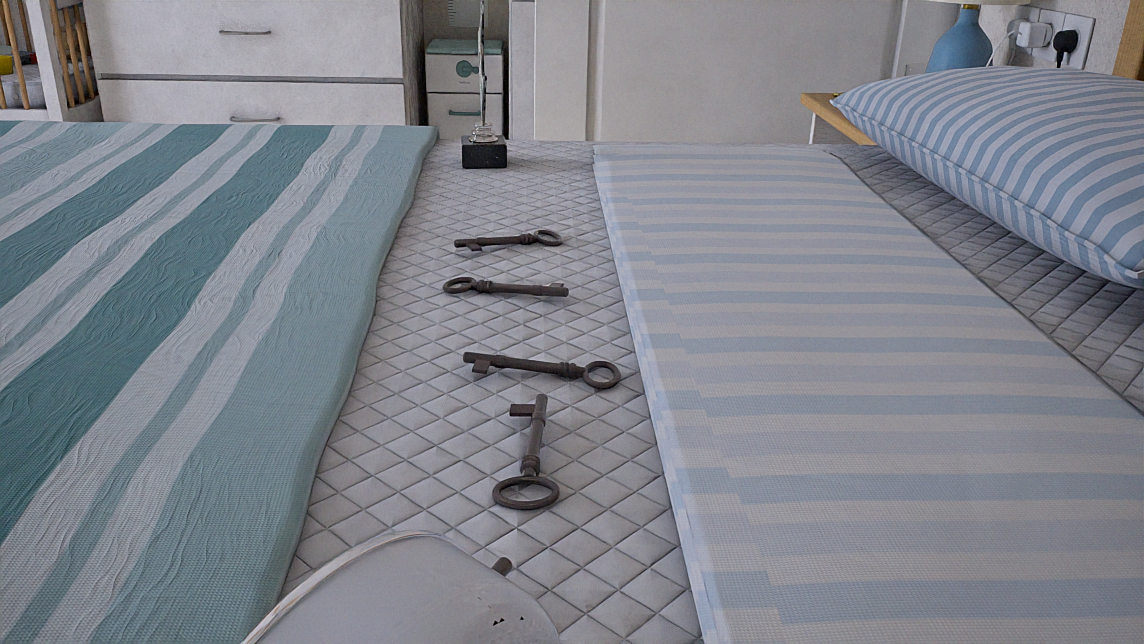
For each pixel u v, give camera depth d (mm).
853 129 1578
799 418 576
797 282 794
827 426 568
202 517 482
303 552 468
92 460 532
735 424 570
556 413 603
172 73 2874
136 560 451
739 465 528
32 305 734
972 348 679
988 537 470
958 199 1088
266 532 471
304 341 679
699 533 472
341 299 753
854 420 576
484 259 867
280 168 1133
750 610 419
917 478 518
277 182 1075
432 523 492
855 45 2038
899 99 1158
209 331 696
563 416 600
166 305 739
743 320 715
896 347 677
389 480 529
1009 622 413
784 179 1094
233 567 445
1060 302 799
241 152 1201
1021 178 874
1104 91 965
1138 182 765
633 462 551
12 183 1048
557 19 1992
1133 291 826
